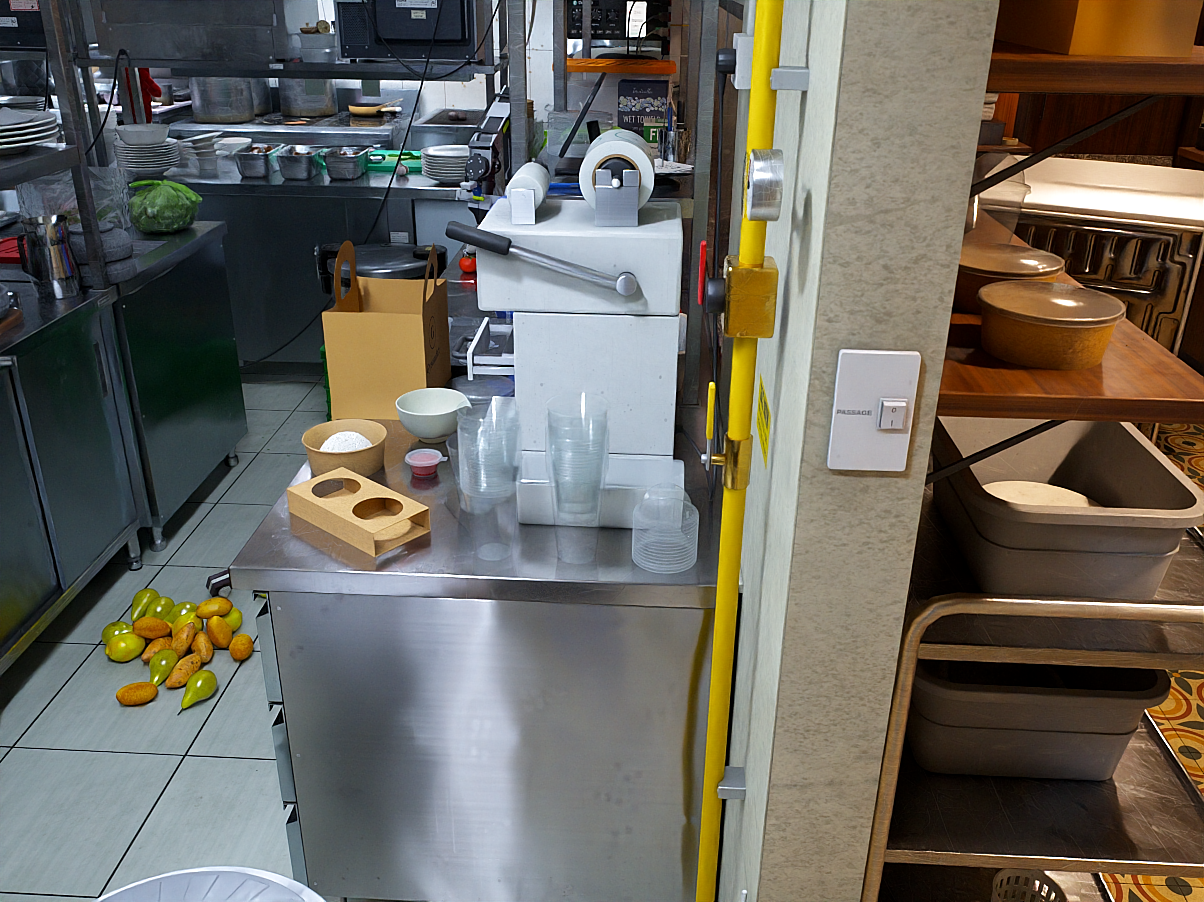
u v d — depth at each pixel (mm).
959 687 1453
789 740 1164
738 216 1877
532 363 1803
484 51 4078
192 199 3312
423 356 2046
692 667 1613
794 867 1240
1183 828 1462
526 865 1799
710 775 1429
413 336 2033
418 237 4170
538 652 1617
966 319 1298
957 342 1216
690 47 2709
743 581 1556
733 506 1258
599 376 1806
